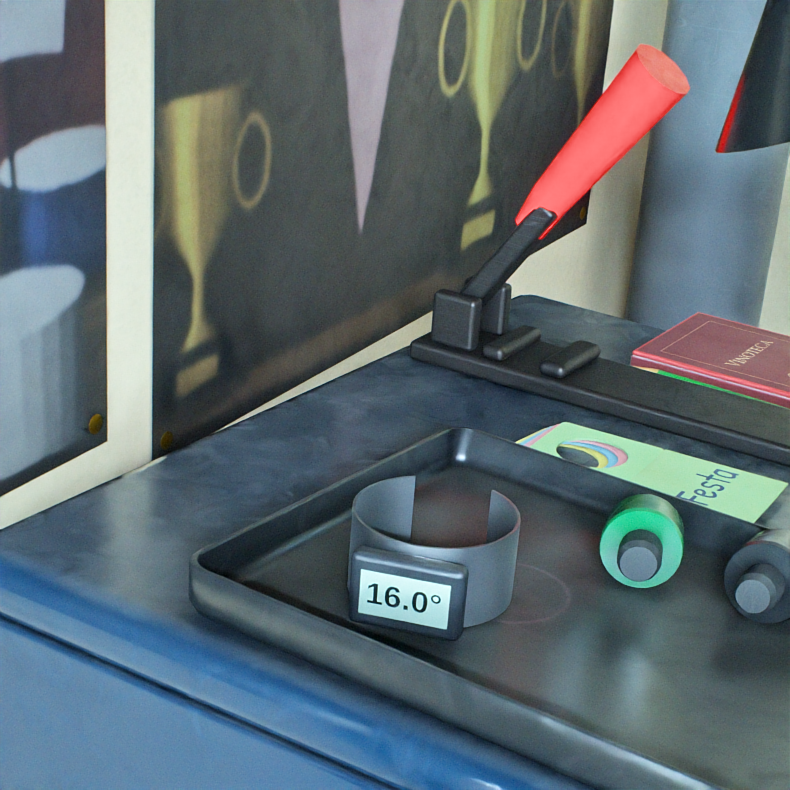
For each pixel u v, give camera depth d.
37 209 0.714
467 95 1.061
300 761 0.609
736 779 0.568
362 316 1.012
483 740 0.580
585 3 1.193
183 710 0.633
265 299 0.905
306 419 0.819
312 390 0.857
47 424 0.761
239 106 0.831
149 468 0.752
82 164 0.733
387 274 1.028
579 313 1.003
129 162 0.765
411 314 1.073
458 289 1.128
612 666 0.628
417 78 0.994
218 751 0.630
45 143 0.707
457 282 1.124
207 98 0.805
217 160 0.827
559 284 1.301
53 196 0.721
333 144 0.926
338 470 0.769
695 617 0.669
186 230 0.819
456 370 0.894
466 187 1.097
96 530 0.694
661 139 1.296
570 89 1.212
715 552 0.719
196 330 0.852
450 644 0.631
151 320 0.815
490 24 1.064
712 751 0.582
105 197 0.754
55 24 0.692
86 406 0.784
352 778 0.600
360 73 0.932
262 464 0.768
